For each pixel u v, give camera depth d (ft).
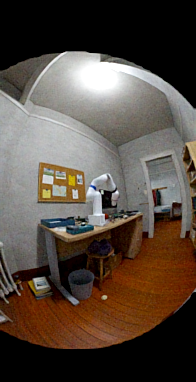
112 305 1.312
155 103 1.930
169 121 2.725
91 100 3.421
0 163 2.338
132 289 1.740
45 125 3.760
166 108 1.693
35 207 3.302
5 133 2.254
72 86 2.326
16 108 2.265
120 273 2.878
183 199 3.675
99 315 1.017
